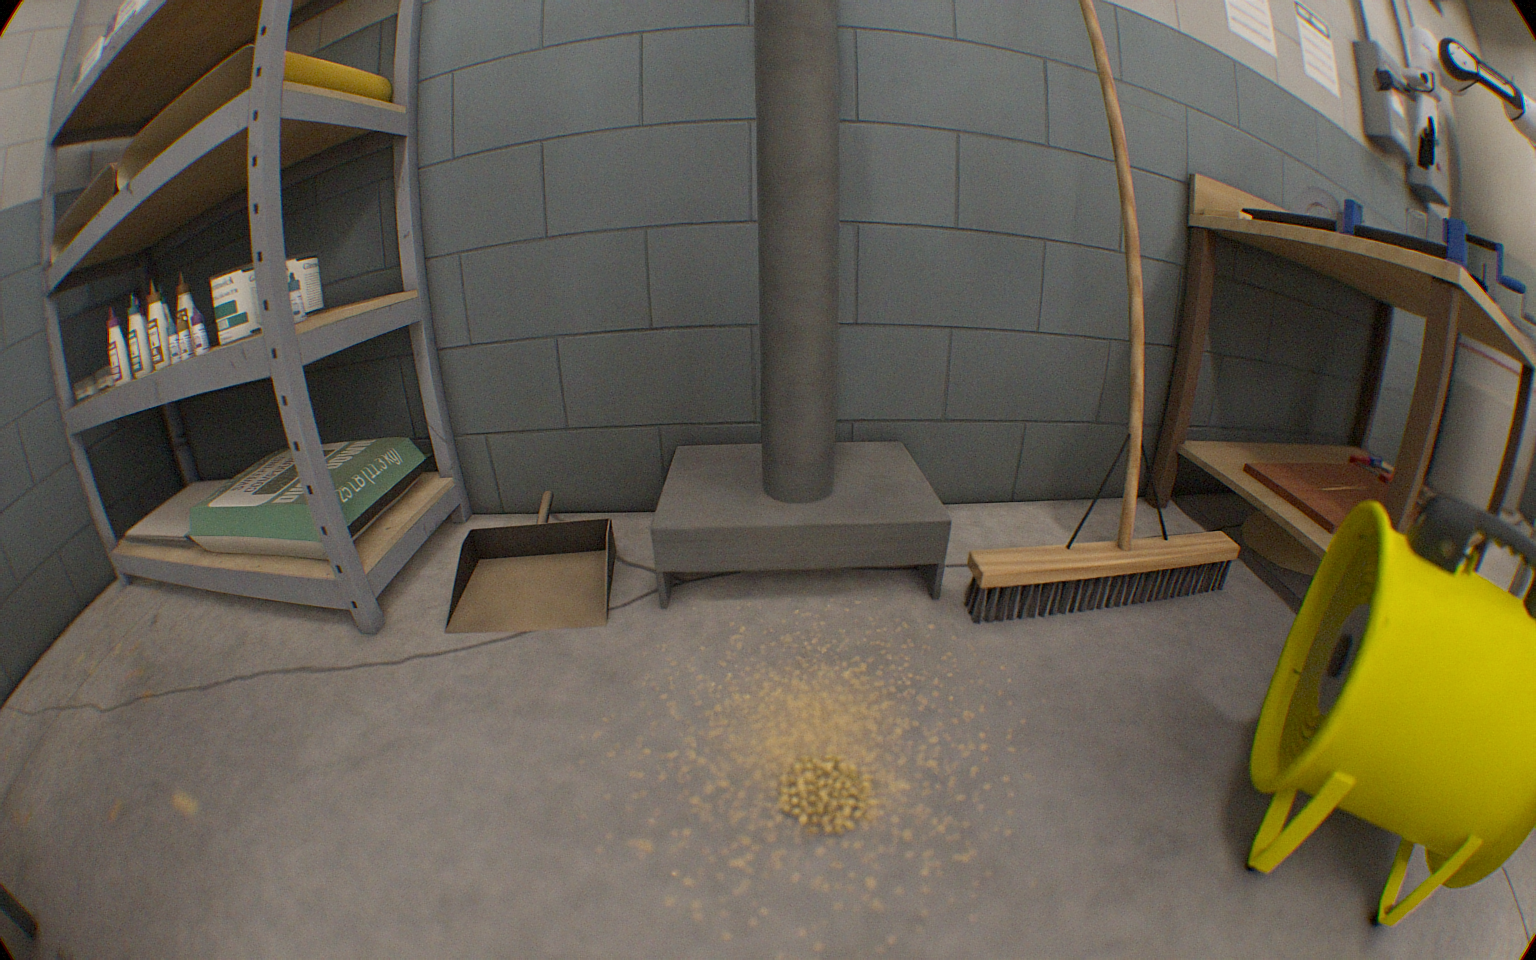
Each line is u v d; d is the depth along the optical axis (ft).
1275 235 2.167
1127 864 1.402
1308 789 1.033
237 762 1.585
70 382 1.955
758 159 2.327
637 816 1.793
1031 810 1.719
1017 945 1.229
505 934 1.275
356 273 3.093
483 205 2.990
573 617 2.872
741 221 3.140
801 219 2.322
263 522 2.456
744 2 2.490
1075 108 2.741
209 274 2.873
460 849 1.551
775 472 2.931
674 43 2.605
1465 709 0.505
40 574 1.542
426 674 2.390
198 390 1.903
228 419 3.487
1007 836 1.634
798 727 2.213
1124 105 2.688
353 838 1.464
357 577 2.501
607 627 2.819
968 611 2.861
